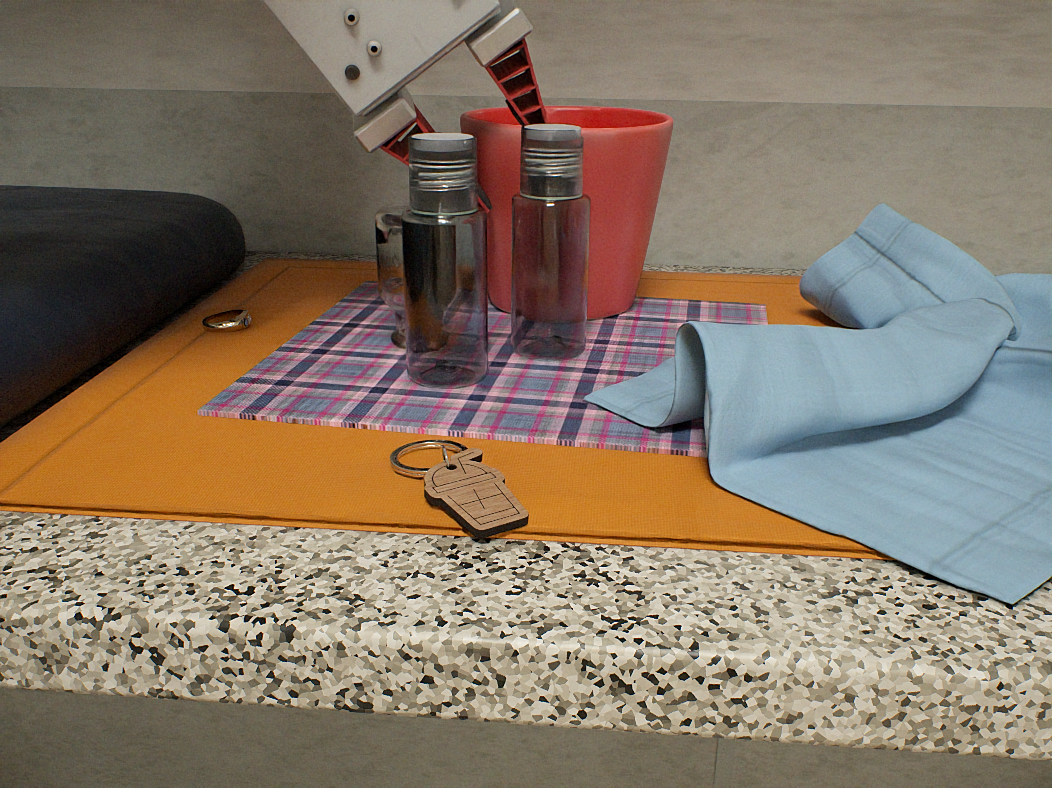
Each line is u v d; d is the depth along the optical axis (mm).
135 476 339
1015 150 599
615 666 259
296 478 339
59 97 639
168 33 618
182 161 647
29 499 324
